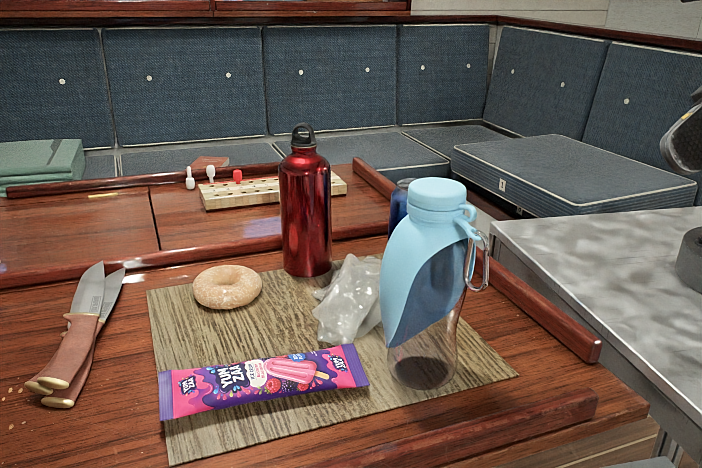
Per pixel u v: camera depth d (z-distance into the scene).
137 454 0.502
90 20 2.086
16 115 2.097
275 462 0.497
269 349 0.640
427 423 0.545
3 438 0.515
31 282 0.755
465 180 2.235
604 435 1.557
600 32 2.127
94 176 1.996
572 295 0.720
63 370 0.565
